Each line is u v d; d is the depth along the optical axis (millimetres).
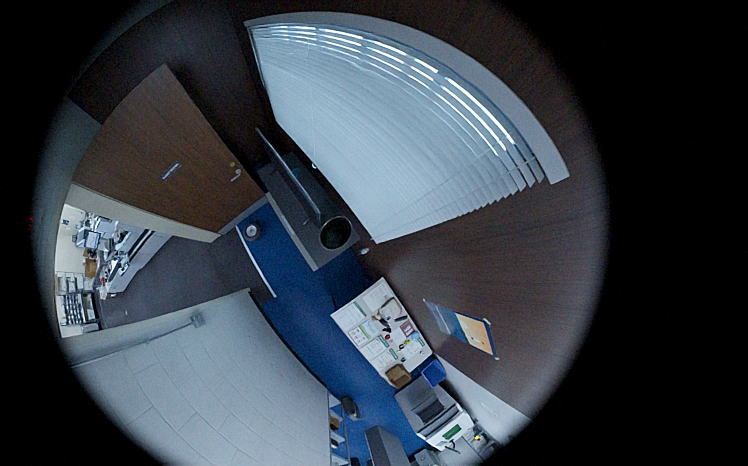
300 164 1517
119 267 1306
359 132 520
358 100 402
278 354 1456
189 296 1968
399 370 1006
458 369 692
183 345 579
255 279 2091
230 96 1230
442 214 389
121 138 342
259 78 1006
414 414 845
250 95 1379
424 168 359
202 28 381
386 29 136
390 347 1190
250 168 2577
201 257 2162
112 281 1346
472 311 423
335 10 171
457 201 311
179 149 766
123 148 391
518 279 191
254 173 2554
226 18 410
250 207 2173
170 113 519
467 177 252
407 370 1082
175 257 2147
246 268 2132
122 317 1582
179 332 625
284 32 339
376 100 344
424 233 567
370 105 387
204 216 1575
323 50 317
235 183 1549
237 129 1716
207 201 1433
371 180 662
